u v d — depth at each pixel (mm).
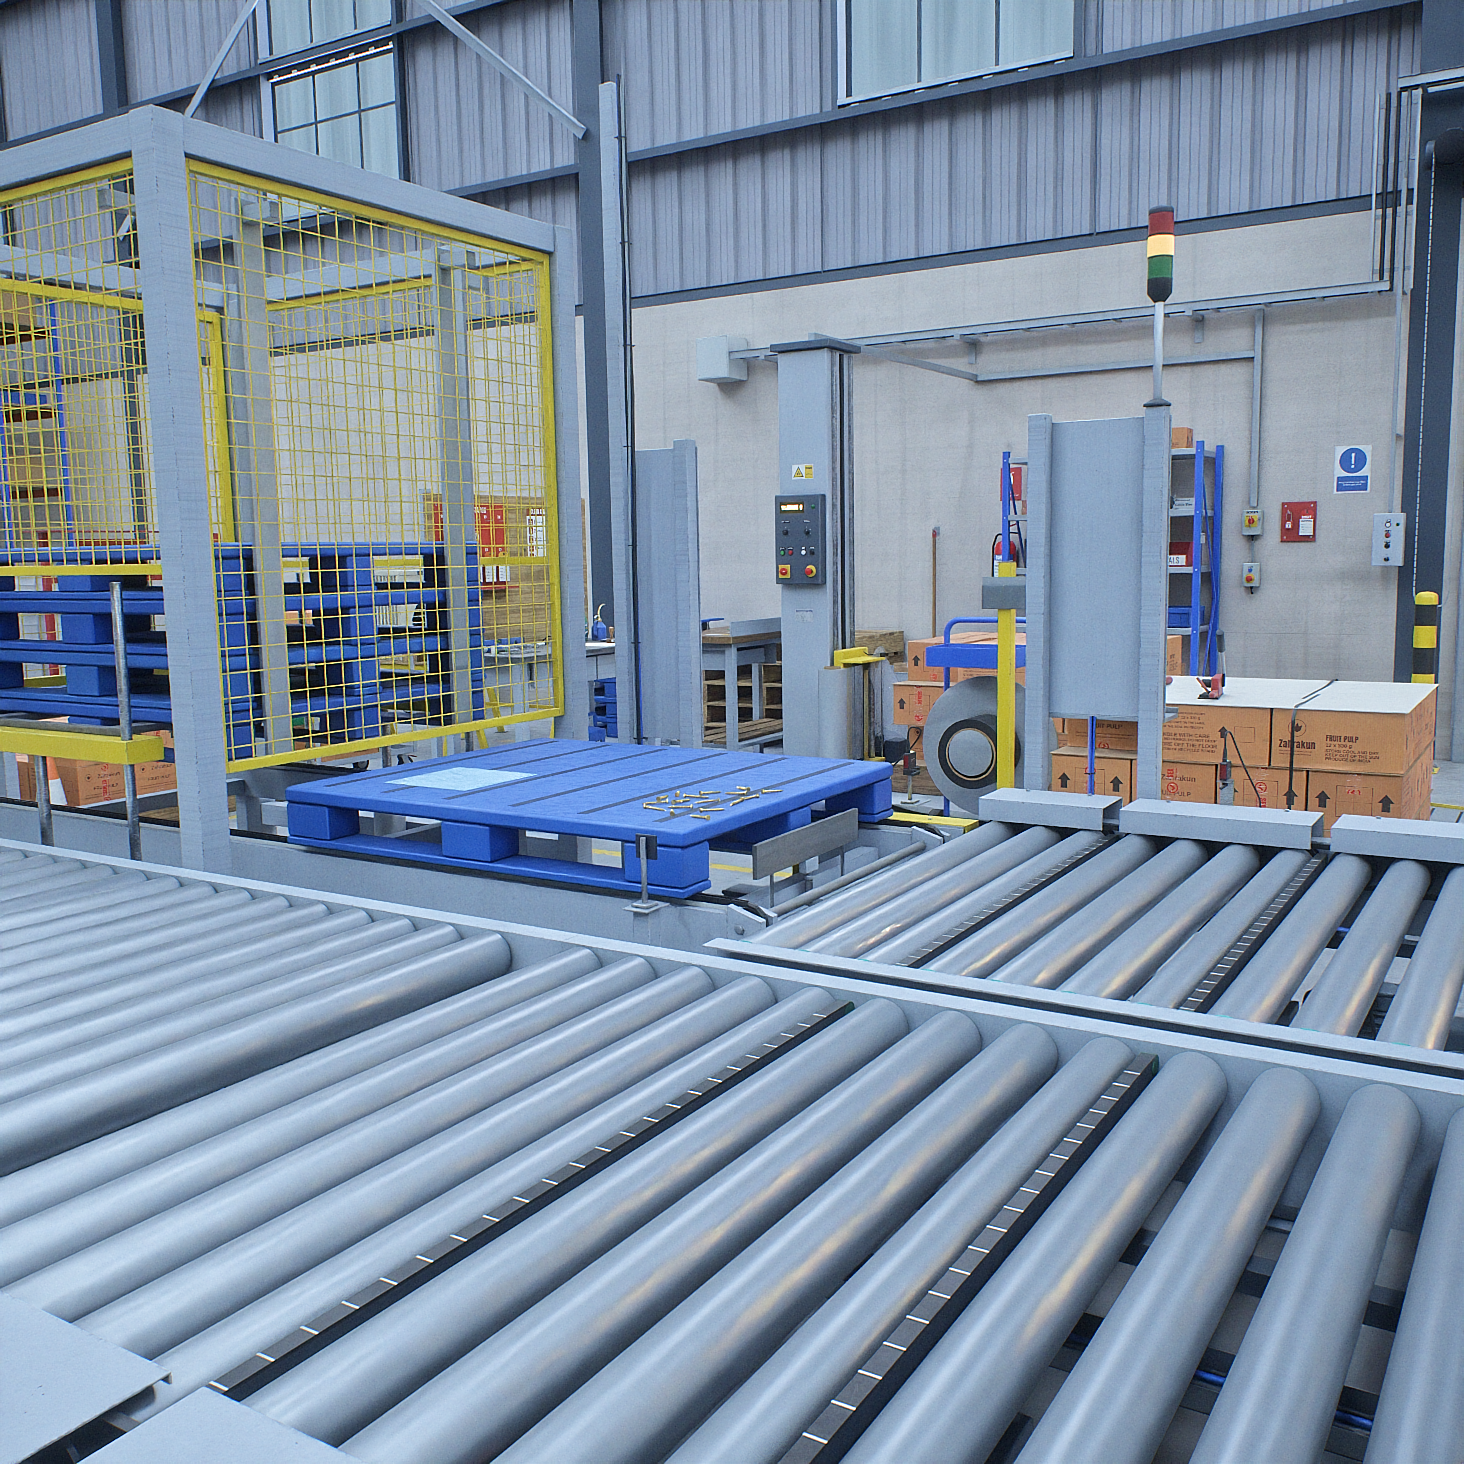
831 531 7395
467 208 3882
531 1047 1988
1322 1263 1352
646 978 2385
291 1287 1342
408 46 11923
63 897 2986
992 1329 1250
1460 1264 1345
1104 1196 1507
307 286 4802
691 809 3015
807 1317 2358
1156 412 3387
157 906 2907
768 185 10286
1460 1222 1428
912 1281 1349
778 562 7465
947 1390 1161
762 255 10355
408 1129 1750
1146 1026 2117
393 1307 1306
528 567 7036
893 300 9623
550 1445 1098
